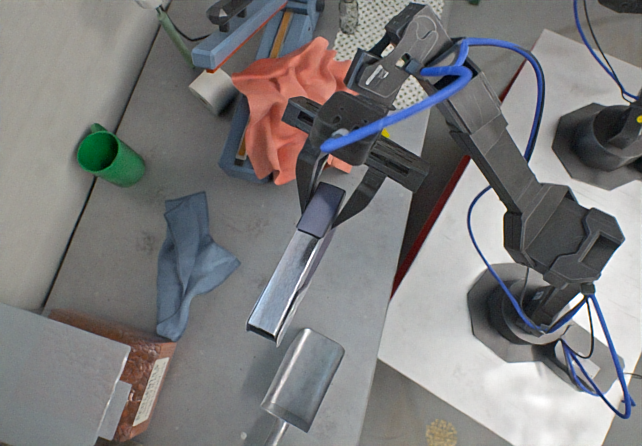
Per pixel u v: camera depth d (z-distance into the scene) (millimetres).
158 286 716
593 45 1770
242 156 695
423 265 868
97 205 776
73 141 741
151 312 713
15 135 624
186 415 663
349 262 708
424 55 331
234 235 738
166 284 717
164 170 784
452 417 1431
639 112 732
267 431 647
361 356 666
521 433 770
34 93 640
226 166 703
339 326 681
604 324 465
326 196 430
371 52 375
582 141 865
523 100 950
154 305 716
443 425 1426
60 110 696
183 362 686
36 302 741
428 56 337
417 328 836
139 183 781
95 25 729
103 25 747
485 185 903
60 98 691
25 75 618
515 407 783
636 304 814
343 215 412
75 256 752
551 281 460
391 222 721
